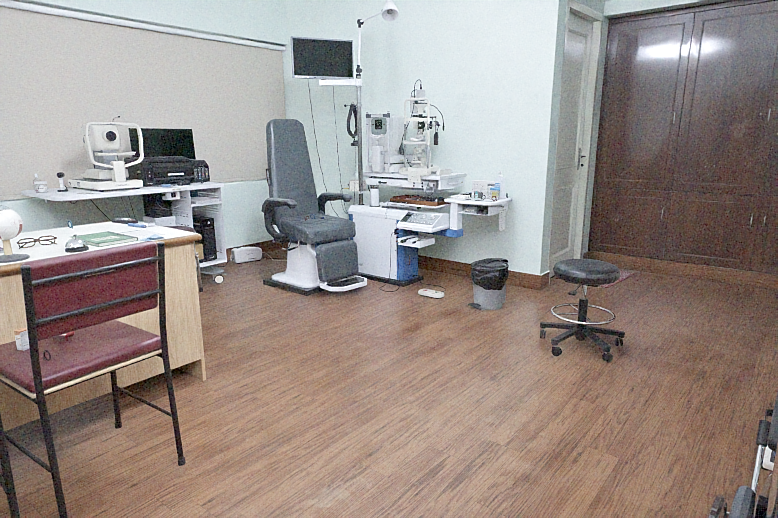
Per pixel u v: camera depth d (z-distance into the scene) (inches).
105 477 76.32
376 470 76.93
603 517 67.70
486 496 71.43
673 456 80.29
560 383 103.12
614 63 178.06
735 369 109.28
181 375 107.69
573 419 90.31
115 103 167.79
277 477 75.62
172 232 100.60
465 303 151.42
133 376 93.90
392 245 169.12
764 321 136.43
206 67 189.89
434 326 133.58
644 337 125.99
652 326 133.03
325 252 155.95
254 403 96.21
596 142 185.61
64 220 158.73
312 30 202.96
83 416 92.72
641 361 112.93
